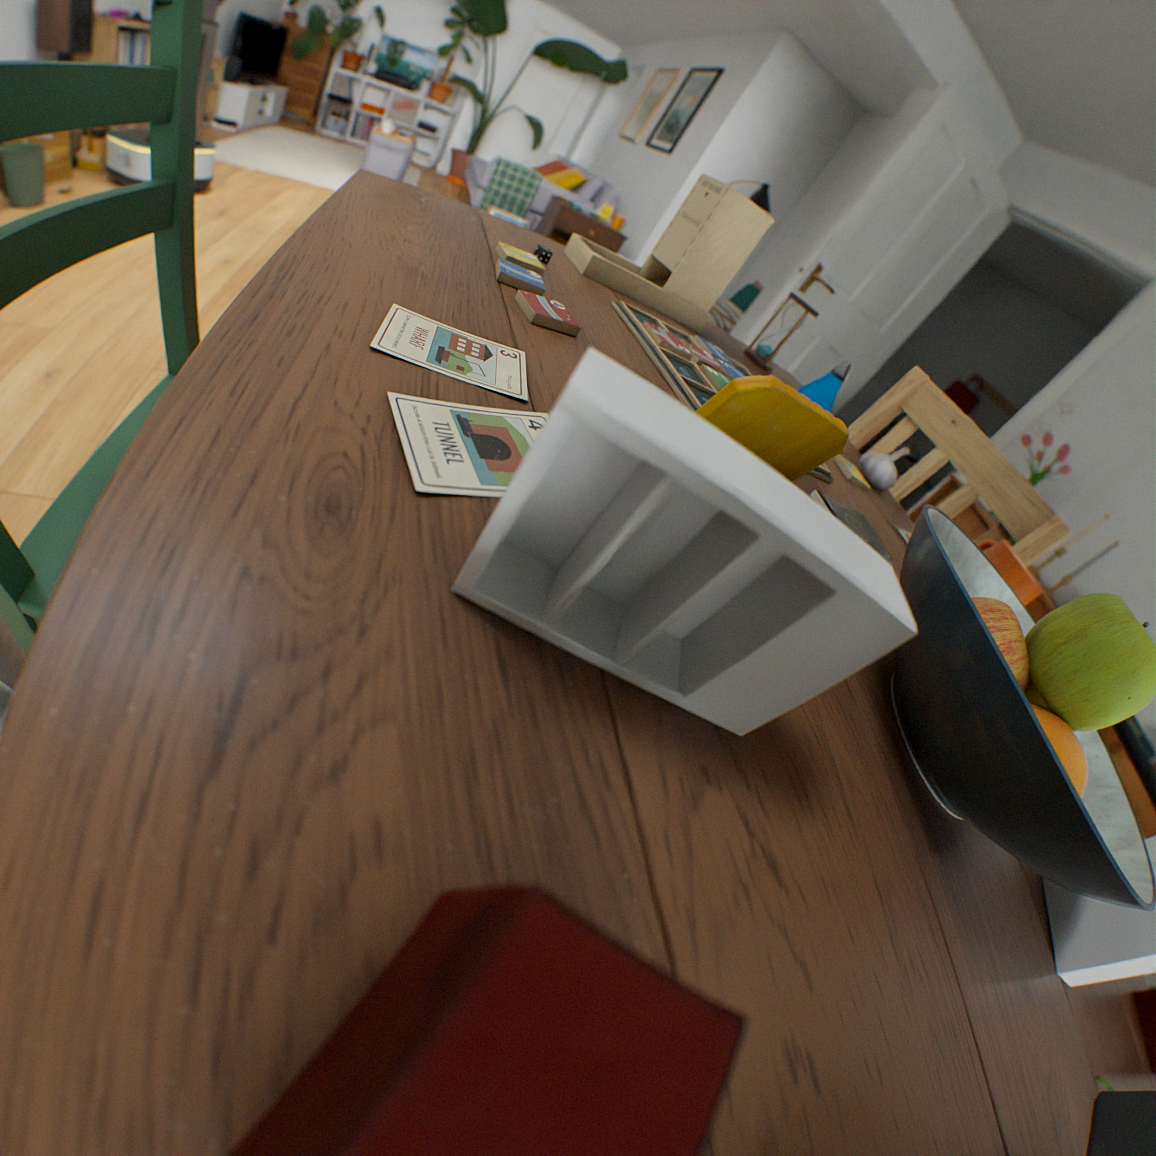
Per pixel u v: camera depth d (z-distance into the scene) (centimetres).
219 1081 5.3
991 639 14.9
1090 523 121.1
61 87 16.9
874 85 169.1
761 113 211.6
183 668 9.9
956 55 103.4
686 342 46.6
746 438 21.0
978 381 292.2
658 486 11.2
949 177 131.7
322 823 9.5
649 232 280.9
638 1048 5.1
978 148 118.9
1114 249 102.7
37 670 7.8
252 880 8.0
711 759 15.9
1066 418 128.9
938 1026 12.0
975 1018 12.9
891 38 108.2
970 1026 12.6
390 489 16.8
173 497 12.3
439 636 14.1
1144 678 13.9
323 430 17.0
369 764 10.9
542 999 5.2
